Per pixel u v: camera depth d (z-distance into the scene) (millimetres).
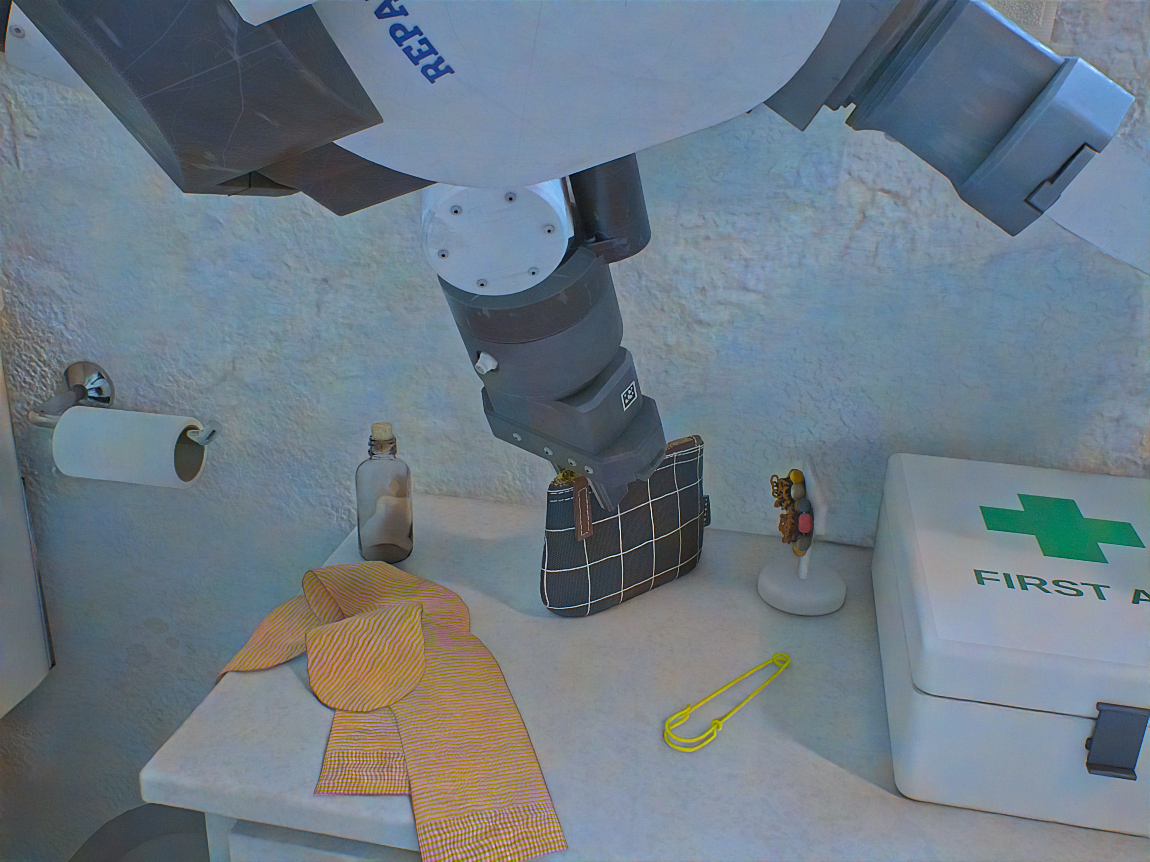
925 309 760
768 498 835
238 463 923
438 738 588
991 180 348
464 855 521
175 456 860
